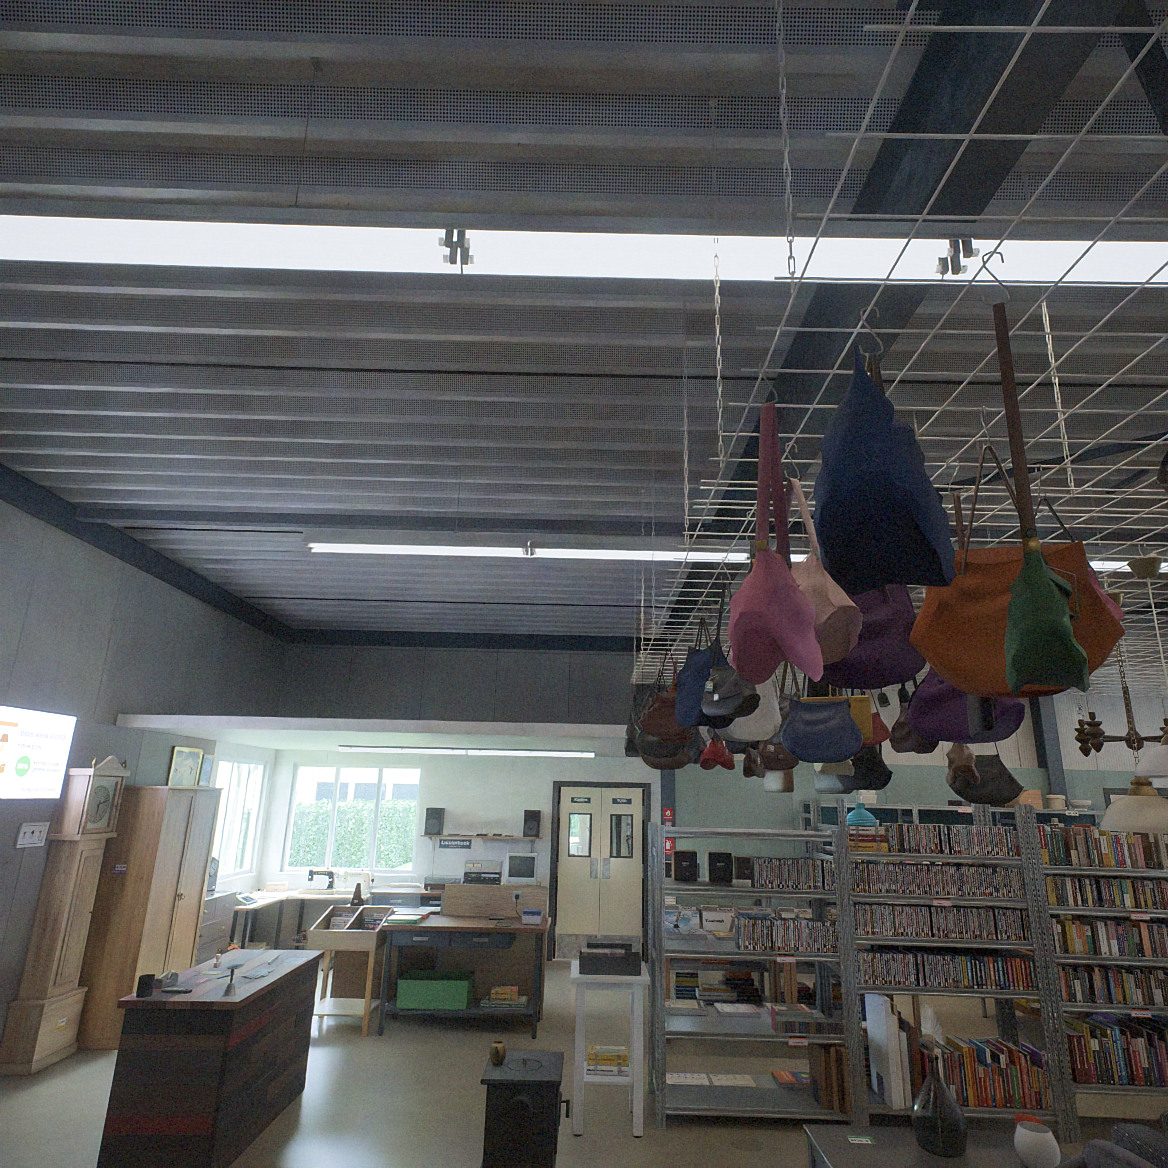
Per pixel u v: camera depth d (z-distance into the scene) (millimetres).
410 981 6528
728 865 5461
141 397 4495
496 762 9963
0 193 3066
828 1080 4778
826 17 2253
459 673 10347
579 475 5331
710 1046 6262
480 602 8707
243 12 2258
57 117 2546
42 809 5784
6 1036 5469
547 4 2252
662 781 9753
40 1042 5494
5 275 3381
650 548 4985
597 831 9787
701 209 2851
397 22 2258
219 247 2306
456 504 5893
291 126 2546
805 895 5060
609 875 9644
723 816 9794
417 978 6890
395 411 4495
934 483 5327
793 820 9786
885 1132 3226
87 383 4222
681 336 3657
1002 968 4966
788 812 9812
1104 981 4953
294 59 2468
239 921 9088
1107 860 5149
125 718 6670
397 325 3657
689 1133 4637
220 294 3412
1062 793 9741
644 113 2536
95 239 2341
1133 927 5099
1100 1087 4773
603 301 3387
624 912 9530
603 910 9535
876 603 2116
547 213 3077
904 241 2280
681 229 2237
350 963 7174
